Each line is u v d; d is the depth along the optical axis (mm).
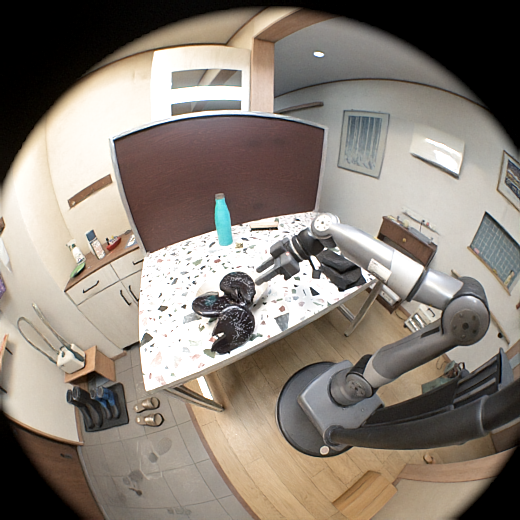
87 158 356
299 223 970
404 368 258
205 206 761
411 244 1023
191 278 608
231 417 905
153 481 458
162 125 352
